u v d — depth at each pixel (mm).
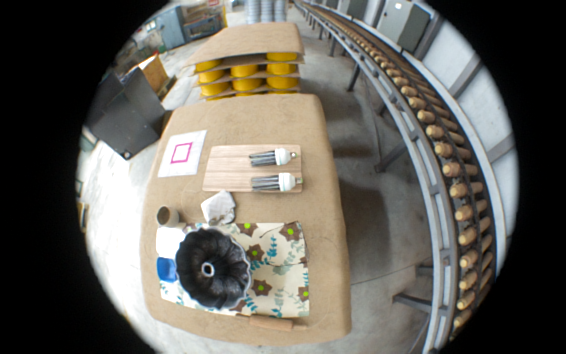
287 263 466
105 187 1128
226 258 434
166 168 553
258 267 453
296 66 1055
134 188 1212
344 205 1355
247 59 883
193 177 550
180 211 494
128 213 1090
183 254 384
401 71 672
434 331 434
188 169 560
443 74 552
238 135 639
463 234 345
